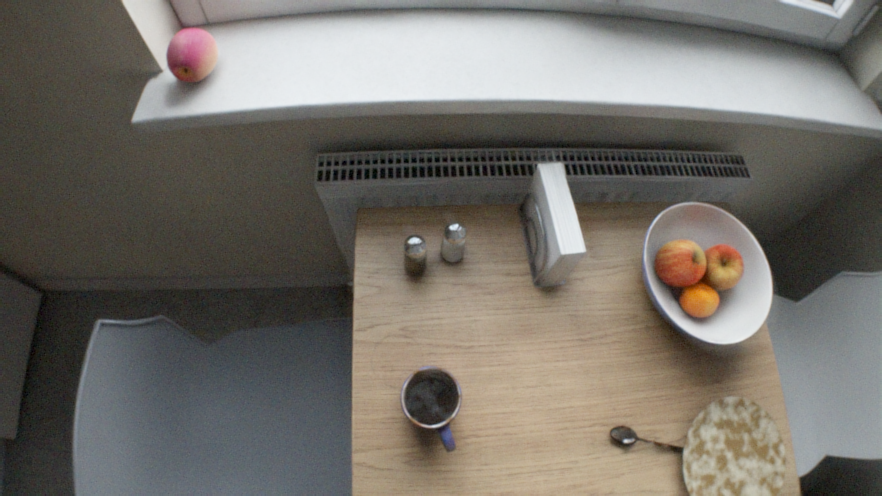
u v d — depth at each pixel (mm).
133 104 656
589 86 602
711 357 651
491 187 787
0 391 1107
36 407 1233
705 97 608
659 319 677
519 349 654
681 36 668
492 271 706
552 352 653
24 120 639
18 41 489
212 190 919
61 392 1265
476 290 692
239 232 1107
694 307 632
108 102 642
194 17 632
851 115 623
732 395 625
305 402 885
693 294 633
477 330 665
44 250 1130
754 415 598
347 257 1053
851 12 580
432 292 689
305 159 845
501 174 782
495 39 637
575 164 790
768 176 956
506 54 624
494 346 656
